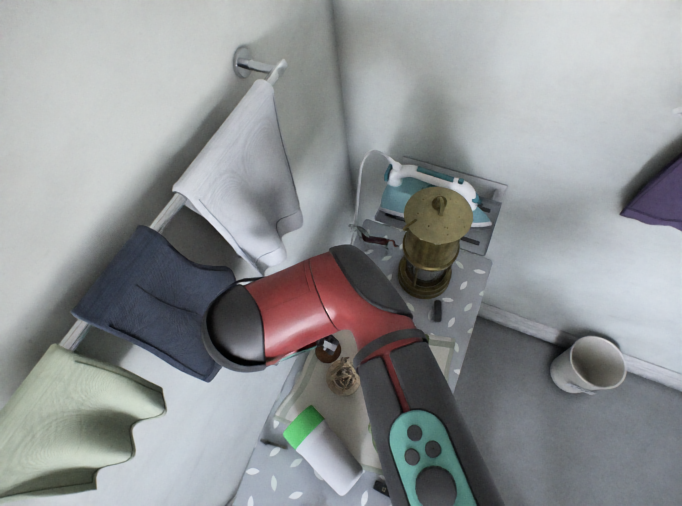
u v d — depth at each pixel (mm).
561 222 1047
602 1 597
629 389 1579
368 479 730
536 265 1265
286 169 666
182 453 830
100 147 422
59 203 401
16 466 368
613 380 1416
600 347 1479
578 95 735
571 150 844
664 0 565
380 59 850
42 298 418
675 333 1264
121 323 427
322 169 1026
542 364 1650
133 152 463
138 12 411
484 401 1598
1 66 318
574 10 622
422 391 318
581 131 796
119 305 416
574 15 628
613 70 673
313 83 822
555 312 1476
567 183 925
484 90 808
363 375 345
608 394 1576
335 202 1213
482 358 1679
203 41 506
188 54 491
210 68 534
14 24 317
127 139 450
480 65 766
